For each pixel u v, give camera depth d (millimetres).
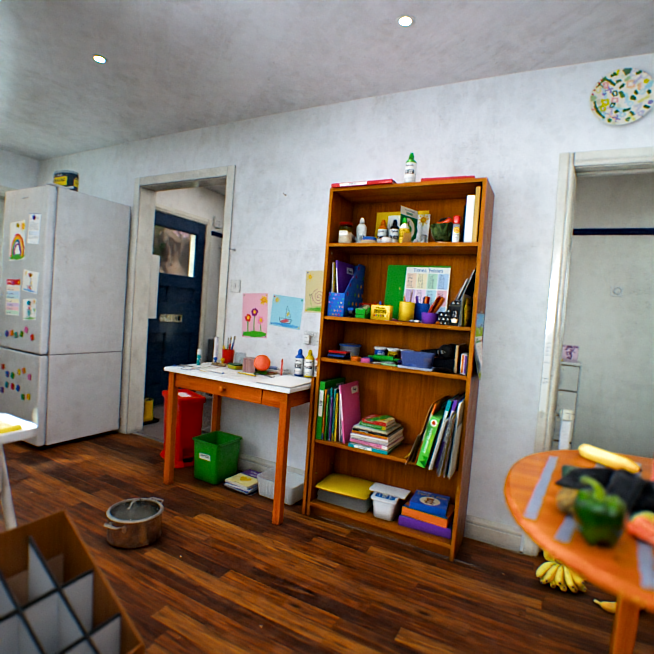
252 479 2659
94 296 3202
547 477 1076
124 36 2035
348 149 2550
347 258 2500
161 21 1908
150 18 1890
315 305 2653
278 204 2784
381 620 1555
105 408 3358
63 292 2991
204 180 3109
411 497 2267
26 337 2965
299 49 2065
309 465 2347
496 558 2025
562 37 1811
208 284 4944
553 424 2101
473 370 1996
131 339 3449
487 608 1656
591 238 3413
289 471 2656
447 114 2277
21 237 3001
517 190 2117
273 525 2201
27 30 2012
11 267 3065
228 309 2977
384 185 2140
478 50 1961
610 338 3351
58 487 2417
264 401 2259
